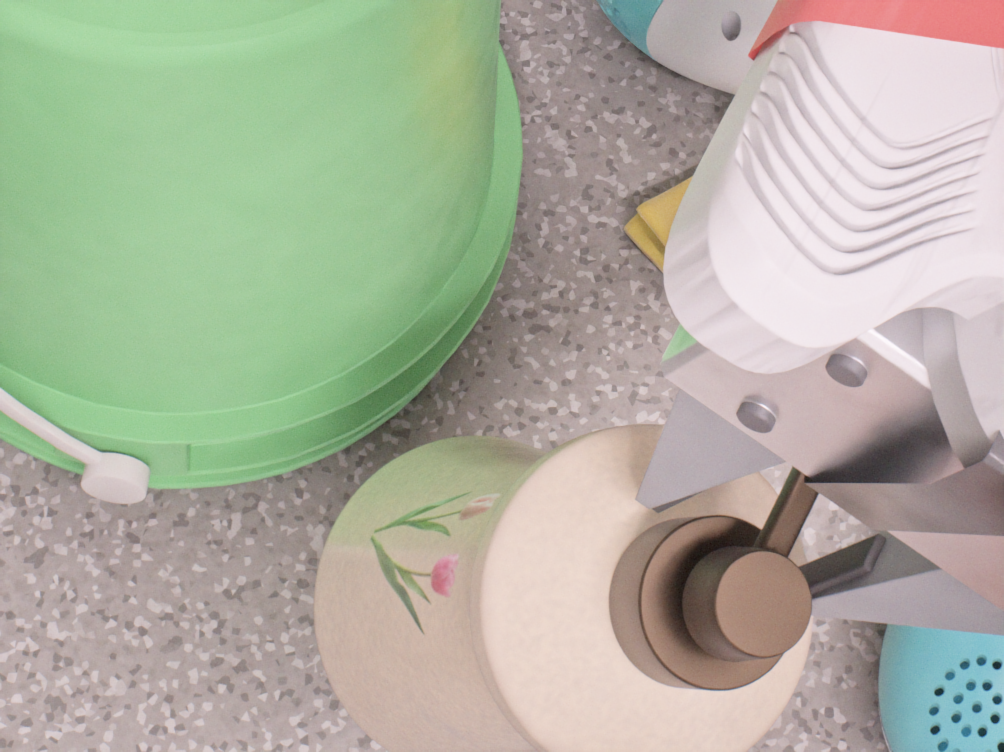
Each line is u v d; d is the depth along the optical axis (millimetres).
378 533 639
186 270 699
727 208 384
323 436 777
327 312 736
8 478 784
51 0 630
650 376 819
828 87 393
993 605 502
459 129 726
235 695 759
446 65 691
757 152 390
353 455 797
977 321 407
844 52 396
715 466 514
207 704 757
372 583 632
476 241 791
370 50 653
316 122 663
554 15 878
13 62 638
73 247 694
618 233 841
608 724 553
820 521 800
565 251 837
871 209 392
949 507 422
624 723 553
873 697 775
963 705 718
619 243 840
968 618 513
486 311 824
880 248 388
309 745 754
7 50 636
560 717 553
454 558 604
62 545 776
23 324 734
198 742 751
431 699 618
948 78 401
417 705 625
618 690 550
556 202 845
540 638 552
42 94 644
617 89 867
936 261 391
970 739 718
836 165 388
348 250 717
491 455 644
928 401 428
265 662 764
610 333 824
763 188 384
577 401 812
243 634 768
